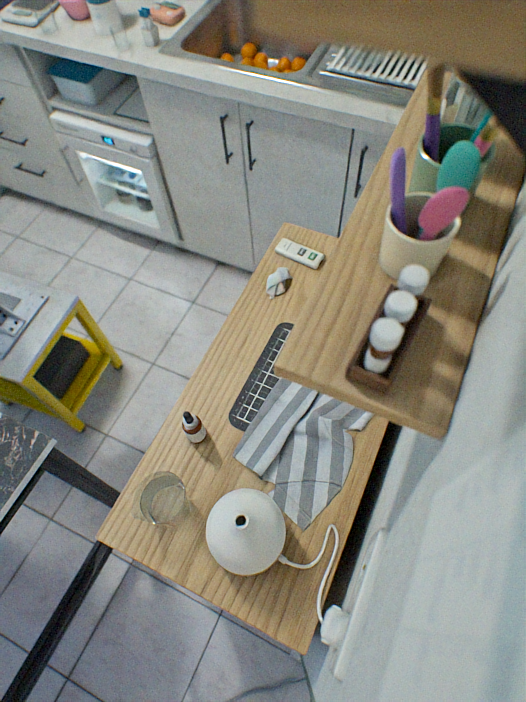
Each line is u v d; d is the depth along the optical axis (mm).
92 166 1919
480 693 161
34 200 2375
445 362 427
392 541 468
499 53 155
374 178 553
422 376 421
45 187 2127
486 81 234
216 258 1983
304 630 657
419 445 536
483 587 192
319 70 1257
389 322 367
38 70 1595
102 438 1715
